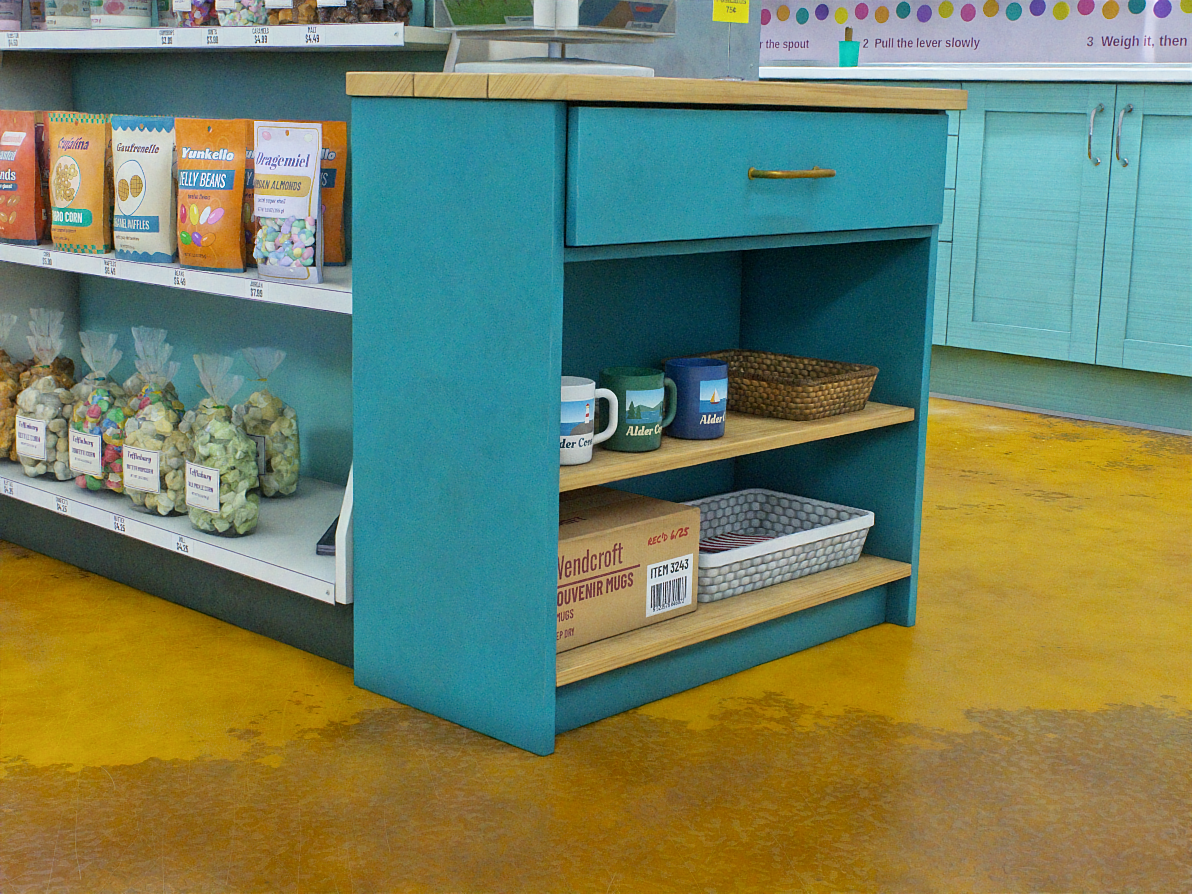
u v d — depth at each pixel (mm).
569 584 2098
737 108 2646
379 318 2143
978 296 4487
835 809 1905
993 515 3317
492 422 2025
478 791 1932
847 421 2407
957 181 4478
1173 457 3925
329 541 2450
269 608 2450
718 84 2044
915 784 1981
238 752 2030
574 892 1690
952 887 1720
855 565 2545
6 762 1984
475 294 2018
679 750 2069
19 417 2838
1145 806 1933
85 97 3236
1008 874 1752
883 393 2559
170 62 3034
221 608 2533
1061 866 1774
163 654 2380
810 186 2219
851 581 2458
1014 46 4765
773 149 2153
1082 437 4143
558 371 1960
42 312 3288
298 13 2416
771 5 5307
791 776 1996
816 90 2182
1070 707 2251
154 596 2654
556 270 1934
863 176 2299
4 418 2920
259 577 2366
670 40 2499
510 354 1990
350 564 2242
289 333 2895
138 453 2602
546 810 1884
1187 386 4189
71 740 2056
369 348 2163
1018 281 4402
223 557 2420
